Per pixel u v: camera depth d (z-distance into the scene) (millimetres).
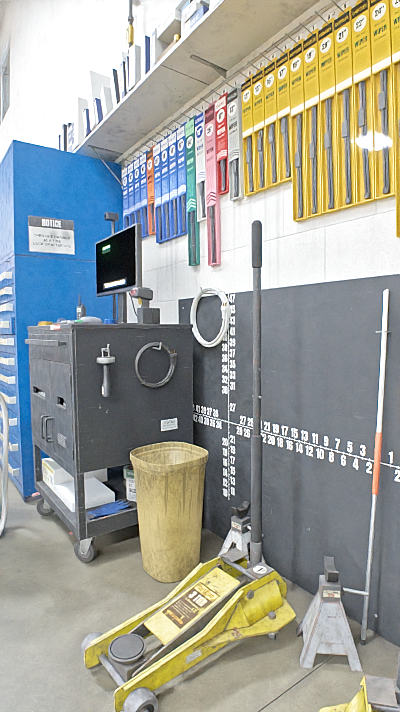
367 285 1337
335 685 1149
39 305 2476
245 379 1844
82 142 2572
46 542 2000
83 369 1698
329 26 1366
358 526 1399
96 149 2649
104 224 2696
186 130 2092
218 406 2012
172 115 2217
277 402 1690
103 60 2944
